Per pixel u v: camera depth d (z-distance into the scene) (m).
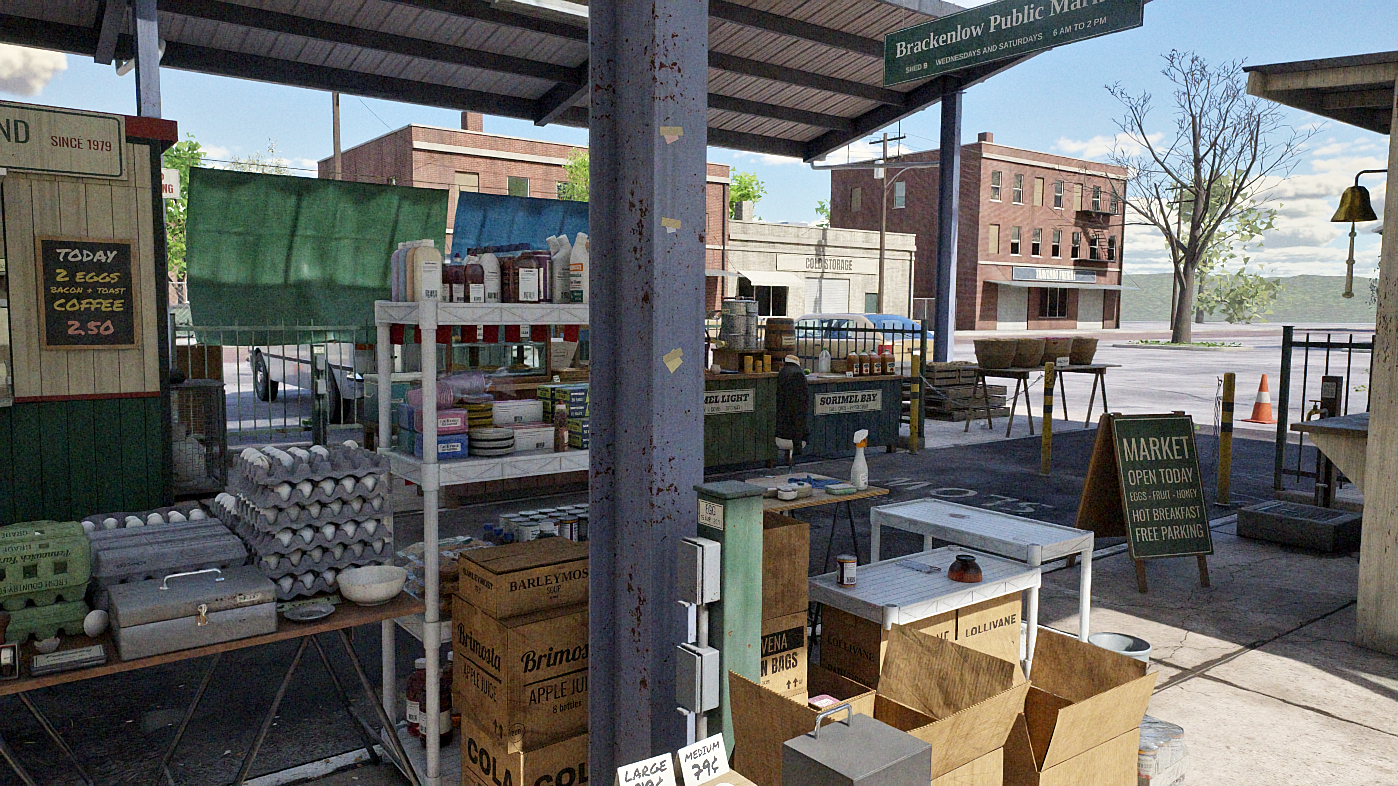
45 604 1.931
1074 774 1.912
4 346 7.001
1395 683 3.703
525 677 2.329
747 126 15.207
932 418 12.285
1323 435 4.349
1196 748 3.122
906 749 1.072
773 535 2.775
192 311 8.305
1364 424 4.346
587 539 3.089
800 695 2.884
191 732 3.165
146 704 3.382
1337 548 5.716
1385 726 3.318
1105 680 2.125
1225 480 6.969
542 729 2.366
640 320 2.163
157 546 2.130
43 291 5.077
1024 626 3.932
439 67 11.862
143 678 3.615
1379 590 4.027
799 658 2.875
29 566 1.981
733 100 13.922
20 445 5.079
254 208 8.515
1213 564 5.383
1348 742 3.189
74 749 3.048
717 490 1.887
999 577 3.410
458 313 2.608
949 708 1.874
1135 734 2.042
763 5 11.210
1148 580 5.045
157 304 5.402
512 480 6.854
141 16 7.669
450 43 11.265
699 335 2.083
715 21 11.484
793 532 2.824
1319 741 3.191
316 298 8.939
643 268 2.144
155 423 5.445
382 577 2.263
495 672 2.357
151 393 5.417
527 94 12.977
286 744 3.080
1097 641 3.629
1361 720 3.362
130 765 2.942
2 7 9.574
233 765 2.941
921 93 14.386
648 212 2.119
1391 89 4.468
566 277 3.012
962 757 1.677
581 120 13.643
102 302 5.237
